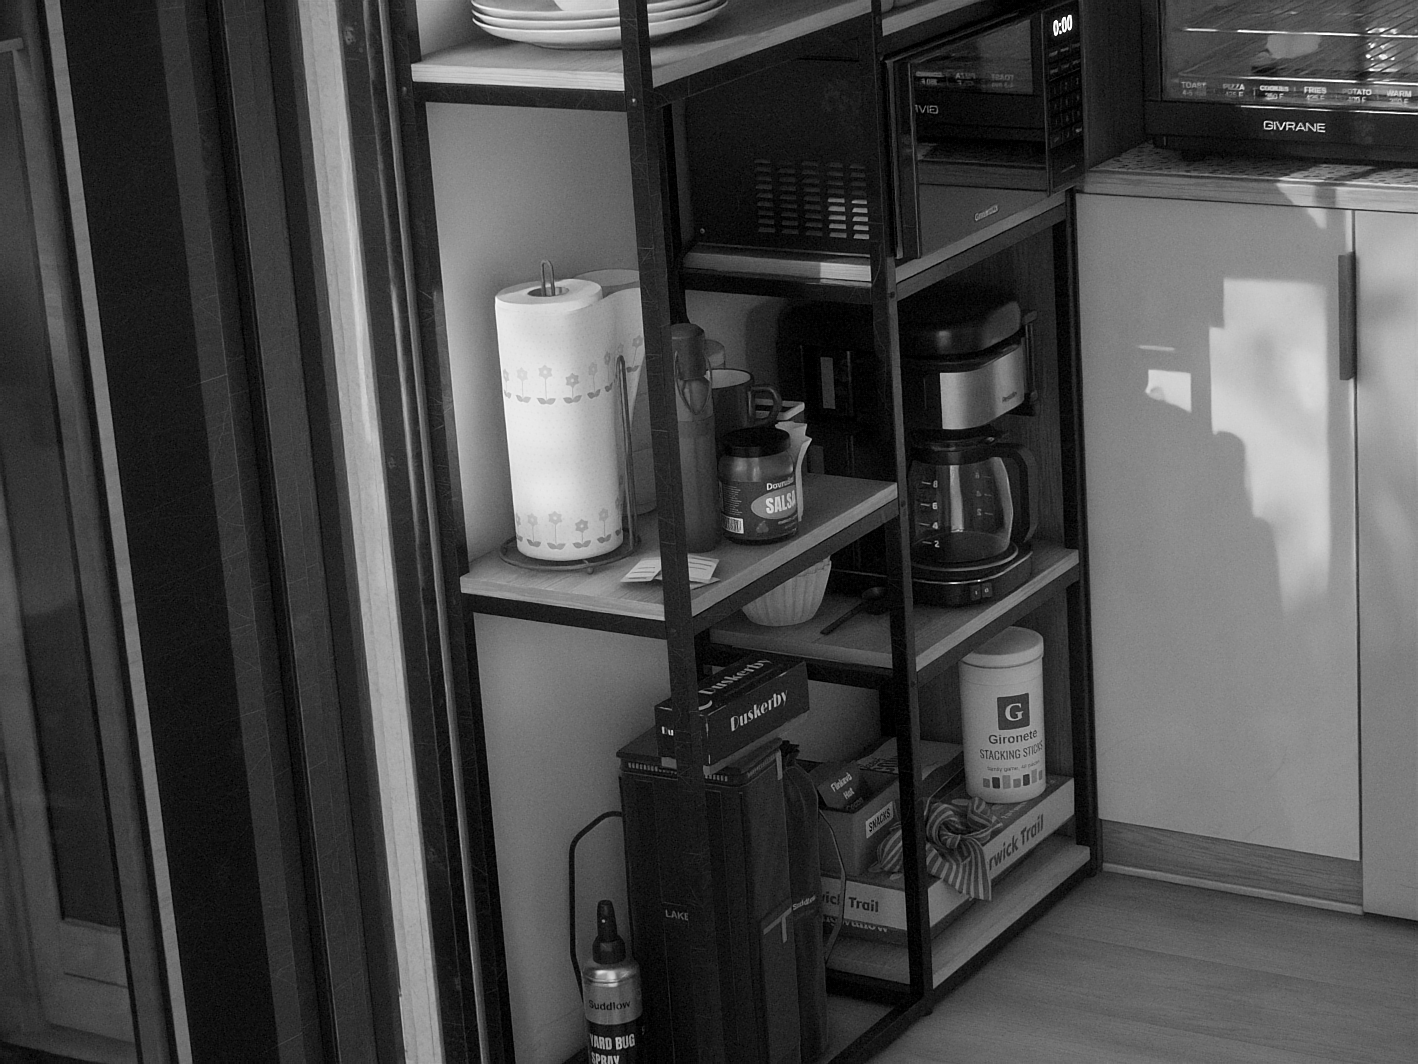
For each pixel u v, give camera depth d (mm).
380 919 2440
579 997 4036
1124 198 4178
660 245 3447
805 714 3865
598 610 3612
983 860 4186
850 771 4238
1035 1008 4121
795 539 3742
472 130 3678
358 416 3653
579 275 3839
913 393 4078
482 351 3736
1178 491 4257
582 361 3627
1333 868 4314
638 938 3878
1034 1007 4124
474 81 3495
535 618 3659
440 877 3792
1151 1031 4042
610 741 4034
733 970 3826
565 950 4000
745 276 3948
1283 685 4259
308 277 2295
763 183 3924
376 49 3521
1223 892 4402
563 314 3601
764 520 3715
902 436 3914
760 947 3816
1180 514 4265
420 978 3847
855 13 3726
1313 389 4120
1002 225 4068
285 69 2252
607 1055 3834
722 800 3764
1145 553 4308
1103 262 4219
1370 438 4099
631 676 4058
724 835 3777
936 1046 4043
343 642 2370
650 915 3856
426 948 3828
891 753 4483
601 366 3652
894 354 3878
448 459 3660
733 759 3761
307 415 2312
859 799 4227
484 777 3779
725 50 3513
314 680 2297
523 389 3639
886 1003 4144
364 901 2422
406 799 3779
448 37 3624
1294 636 4231
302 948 2341
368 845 2419
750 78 3892
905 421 4095
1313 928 4281
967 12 3938
